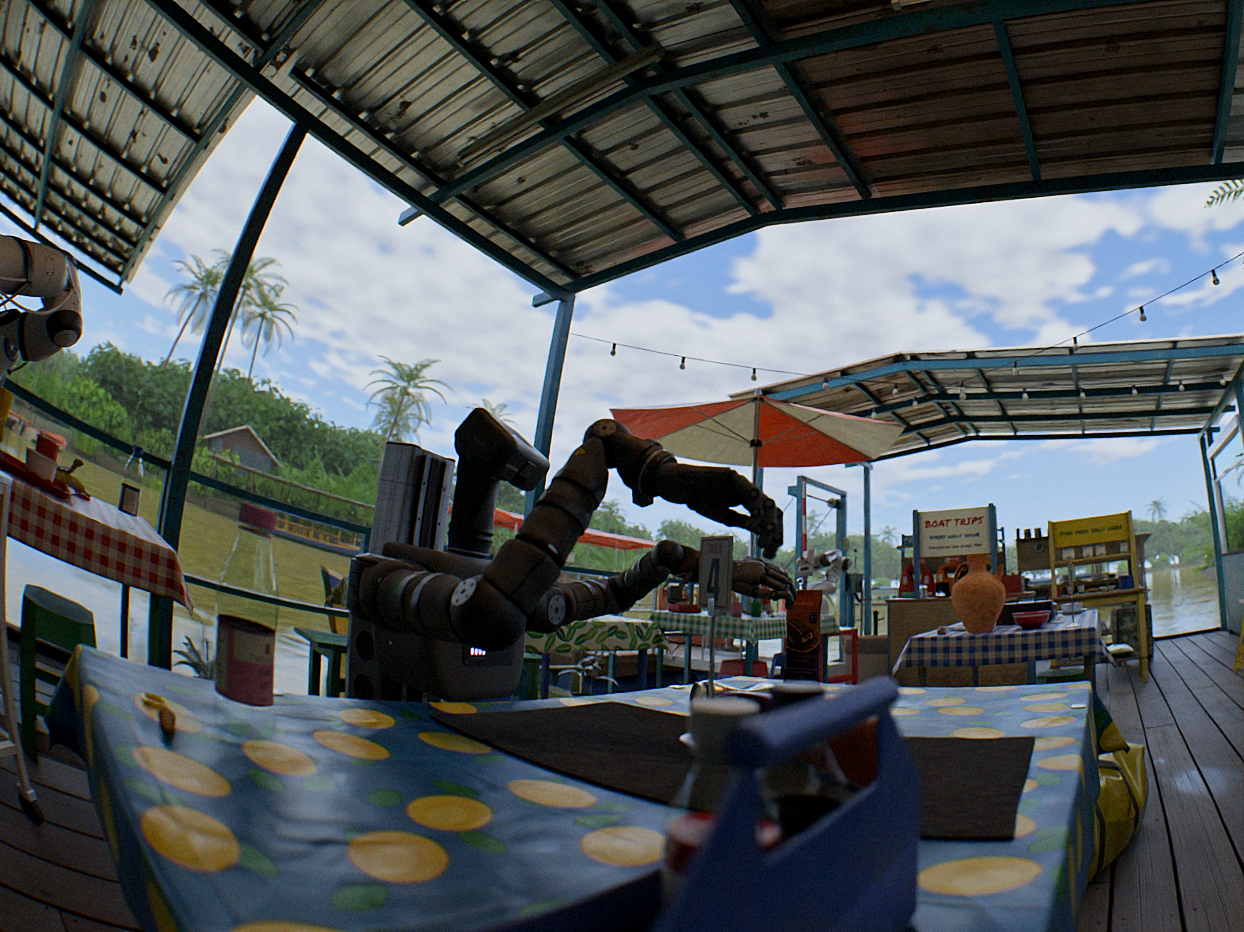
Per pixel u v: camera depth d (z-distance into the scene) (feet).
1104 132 9.034
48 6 4.103
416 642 2.144
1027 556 23.622
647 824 1.122
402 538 2.626
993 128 9.333
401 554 2.360
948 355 18.612
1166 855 3.777
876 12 7.588
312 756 0.909
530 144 9.317
